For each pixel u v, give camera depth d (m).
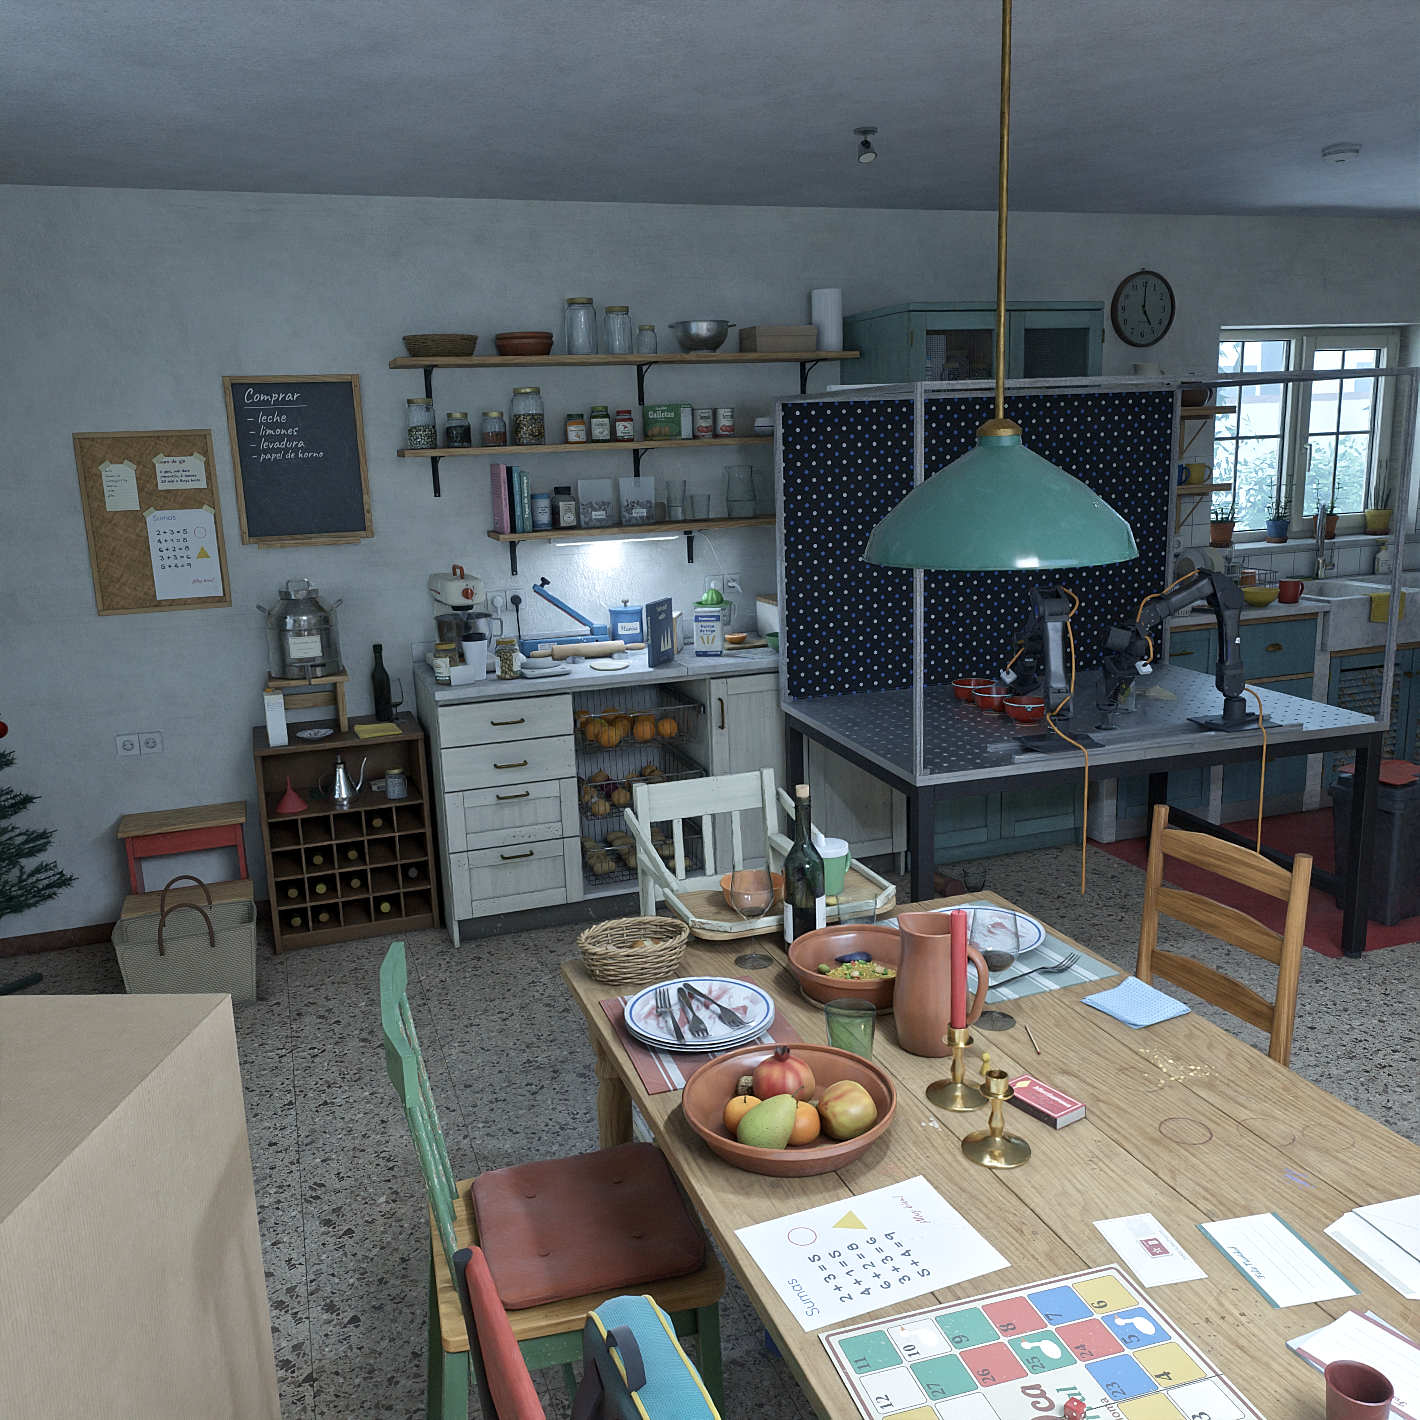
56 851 4.367
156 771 4.423
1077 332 4.792
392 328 4.397
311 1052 3.607
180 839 4.277
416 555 4.572
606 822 5.002
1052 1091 1.771
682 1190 2.115
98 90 2.956
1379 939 4.118
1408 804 4.083
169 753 4.425
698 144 3.696
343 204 4.270
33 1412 1.352
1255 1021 2.312
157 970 3.793
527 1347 1.829
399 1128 3.191
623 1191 2.071
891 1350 1.310
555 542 4.529
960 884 4.566
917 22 2.657
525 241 4.487
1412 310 5.842
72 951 4.407
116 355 4.135
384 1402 2.288
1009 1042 1.951
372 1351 2.416
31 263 4.008
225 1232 1.799
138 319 4.136
